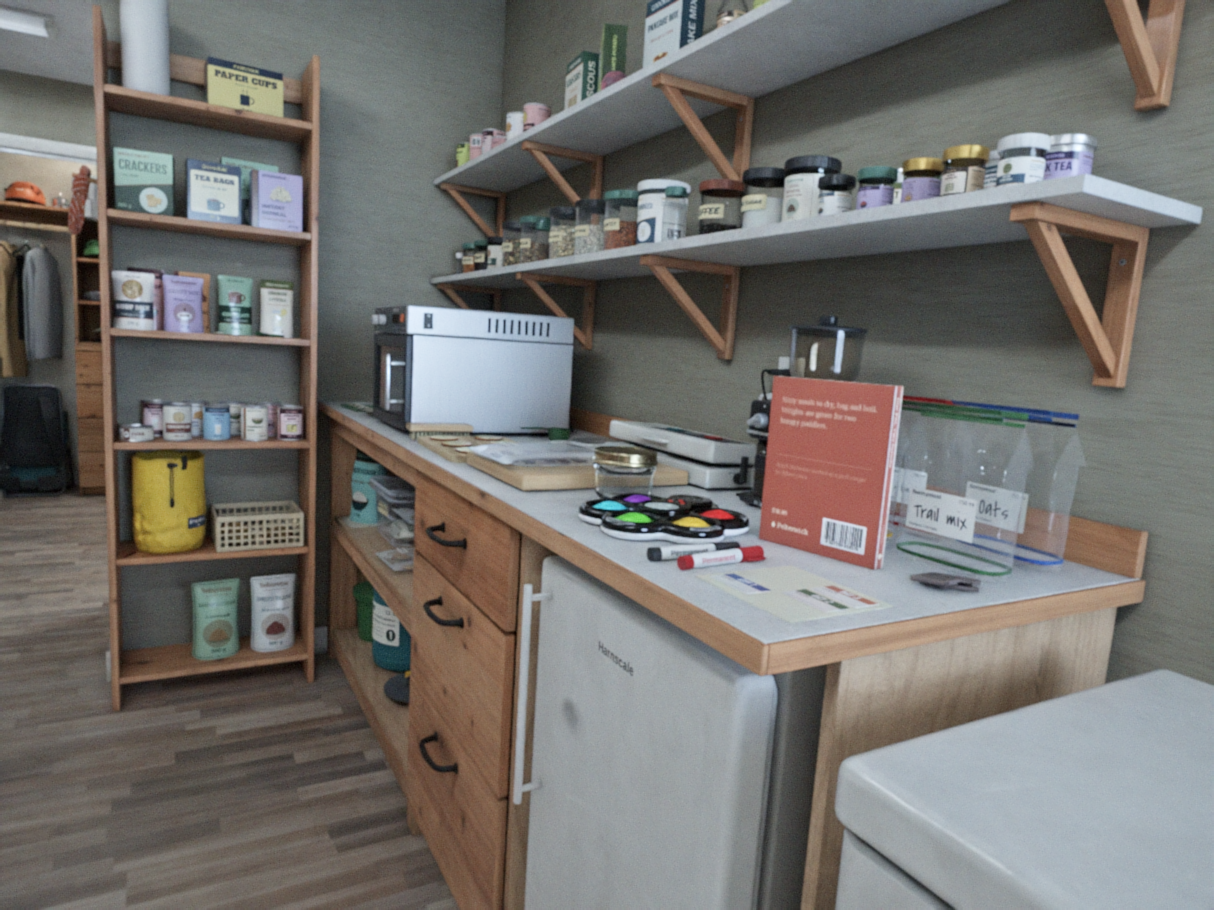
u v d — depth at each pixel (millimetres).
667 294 1893
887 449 907
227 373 2511
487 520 1293
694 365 1799
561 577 1113
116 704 2283
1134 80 934
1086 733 669
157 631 2527
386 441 1816
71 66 4077
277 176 2324
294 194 2356
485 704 1314
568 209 1988
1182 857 502
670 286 1574
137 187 2150
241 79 2250
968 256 1178
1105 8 1002
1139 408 973
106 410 2159
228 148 2416
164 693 2414
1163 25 924
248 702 2392
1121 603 945
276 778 1999
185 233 2395
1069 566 1008
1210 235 904
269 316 2469
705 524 1013
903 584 875
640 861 933
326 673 2628
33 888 1564
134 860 1663
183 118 2276
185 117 2263
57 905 1523
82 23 3465
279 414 2439
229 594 2473
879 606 786
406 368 1836
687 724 843
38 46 3802
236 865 1668
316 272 2368
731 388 1682
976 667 857
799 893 855
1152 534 962
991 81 1142
